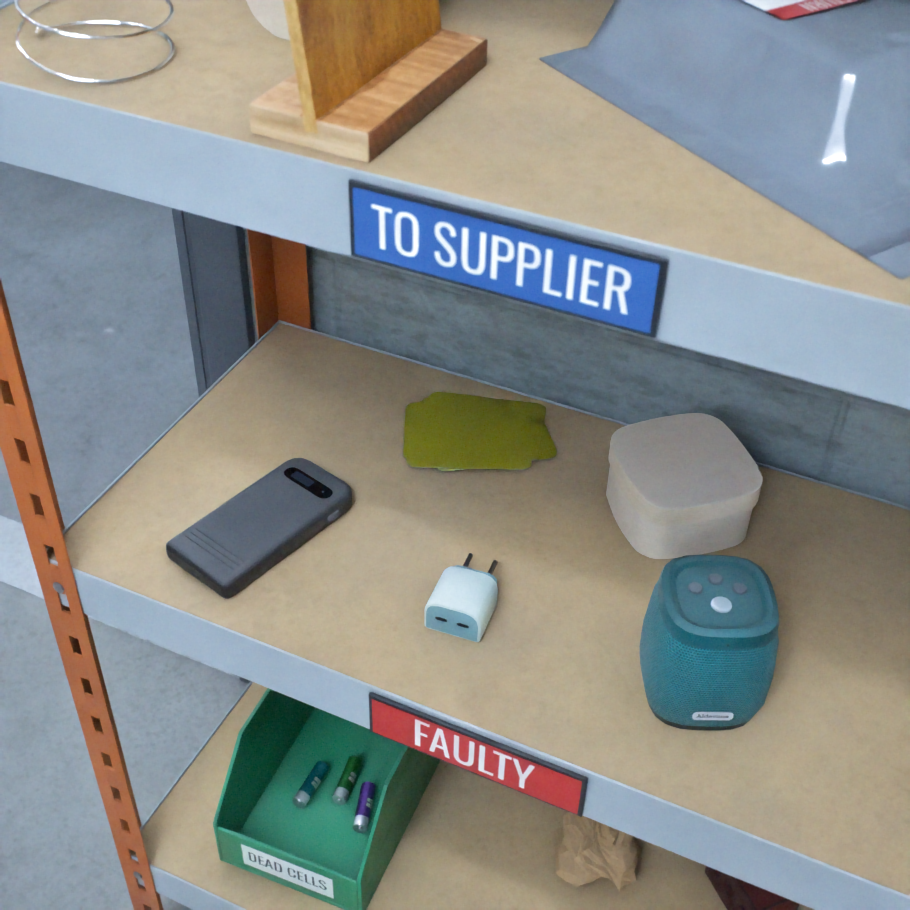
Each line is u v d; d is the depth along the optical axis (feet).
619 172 1.903
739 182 1.886
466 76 2.130
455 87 2.104
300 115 1.915
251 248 3.489
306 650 2.776
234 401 3.455
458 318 3.514
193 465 3.246
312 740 4.156
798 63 1.912
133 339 7.033
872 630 2.856
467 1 2.430
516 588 2.934
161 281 7.497
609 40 2.200
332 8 1.877
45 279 7.487
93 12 2.348
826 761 2.577
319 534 3.059
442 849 3.869
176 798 3.989
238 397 3.470
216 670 5.224
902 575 2.993
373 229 1.919
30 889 4.446
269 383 3.522
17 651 5.281
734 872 2.529
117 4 2.381
